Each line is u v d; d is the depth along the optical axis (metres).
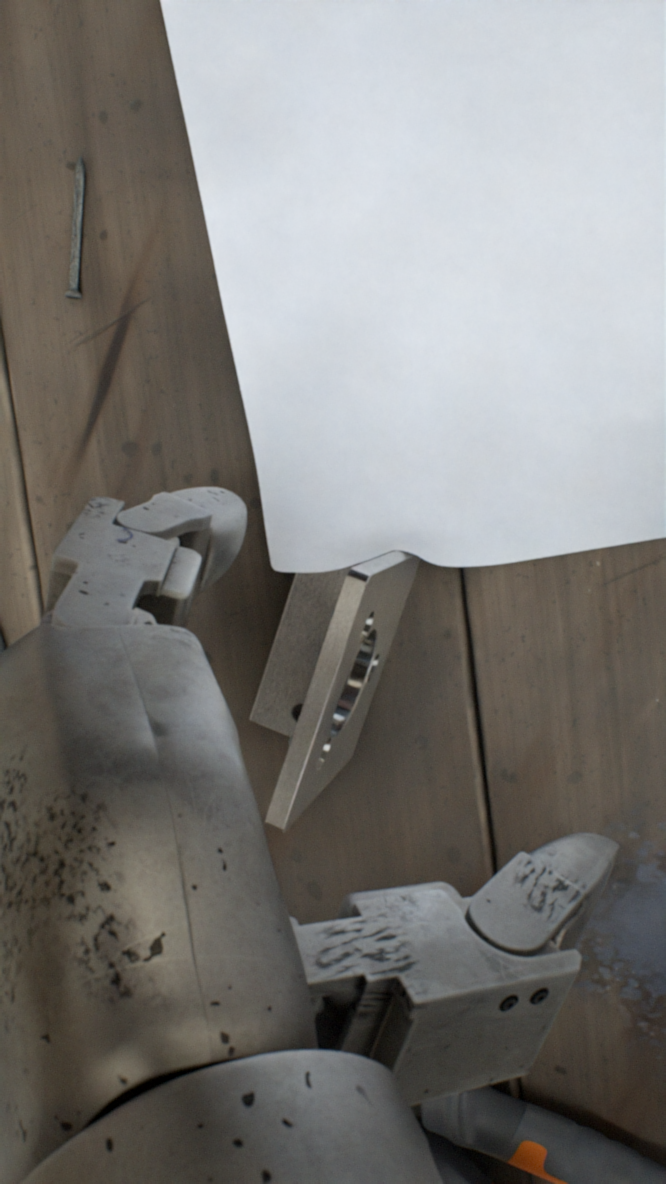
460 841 0.348
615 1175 0.321
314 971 0.148
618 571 0.322
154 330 0.359
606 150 0.308
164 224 0.354
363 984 0.151
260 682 0.363
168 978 0.121
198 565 0.208
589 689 0.329
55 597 0.192
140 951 0.122
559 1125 0.332
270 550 0.330
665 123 0.302
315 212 0.336
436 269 0.327
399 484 0.338
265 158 0.339
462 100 0.318
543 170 0.314
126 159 0.355
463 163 0.321
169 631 0.168
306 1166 0.101
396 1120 0.113
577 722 0.332
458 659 0.341
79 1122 0.114
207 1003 0.121
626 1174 0.321
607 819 0.332
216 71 0.340
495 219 0.320
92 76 0.355
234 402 0.354
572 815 0.336
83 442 0.373
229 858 0.135
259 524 0.356
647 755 0.326
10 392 0.382
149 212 0.355
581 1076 0.345
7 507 0.385
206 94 0.342
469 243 0.323
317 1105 0.108
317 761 0.292
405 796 0.352
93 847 0.128
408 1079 0.158
